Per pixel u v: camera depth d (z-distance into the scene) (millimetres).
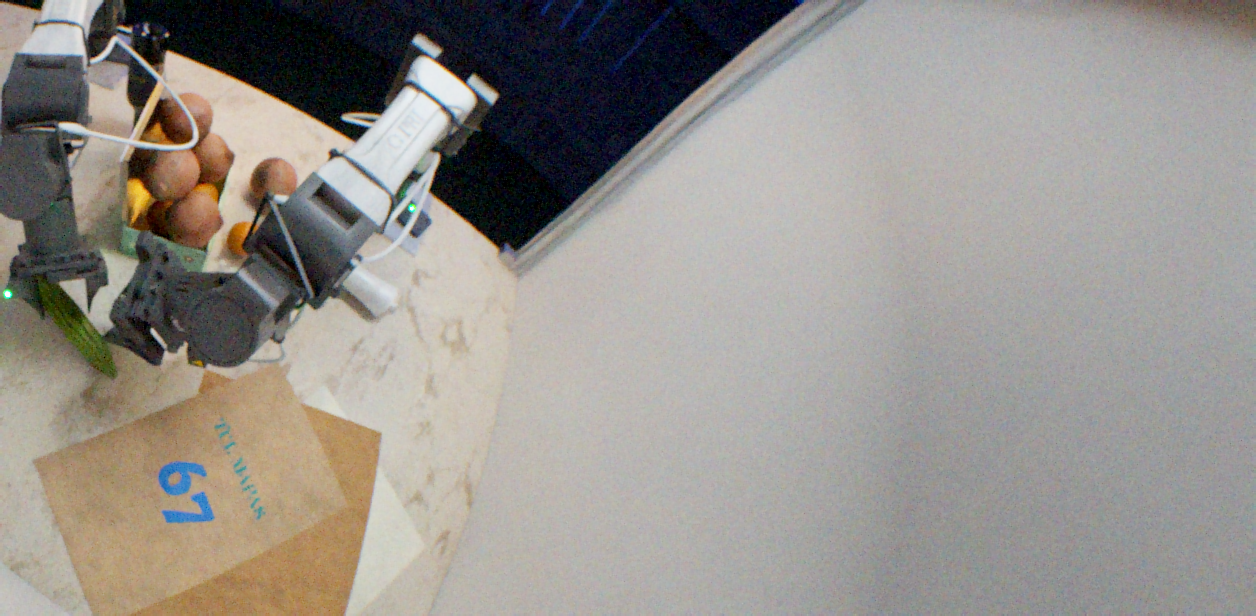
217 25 2231
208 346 307
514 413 458
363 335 548
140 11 2287
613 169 306
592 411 300
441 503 467
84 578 462
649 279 241
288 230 297
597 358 315
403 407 512
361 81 2065
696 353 160
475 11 1442
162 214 563
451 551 444
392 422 506
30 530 483
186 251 546
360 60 2158
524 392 452
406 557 447
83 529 481
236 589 450
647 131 1001
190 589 453
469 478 474
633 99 969
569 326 391
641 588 150
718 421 124
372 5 1933
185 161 464
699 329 160
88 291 480
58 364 546
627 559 178
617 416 256
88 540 476
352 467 488
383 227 301
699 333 159
